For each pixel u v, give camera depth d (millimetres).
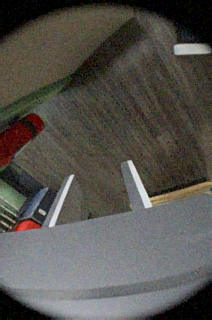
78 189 116
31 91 590
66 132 1303
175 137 1086
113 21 537
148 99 954
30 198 2030
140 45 755
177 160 1220
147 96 942
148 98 949
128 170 95
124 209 1929
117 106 1038
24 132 560
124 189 1648
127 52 796
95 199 1933
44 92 701
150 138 1146
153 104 967
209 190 1156
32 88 567
